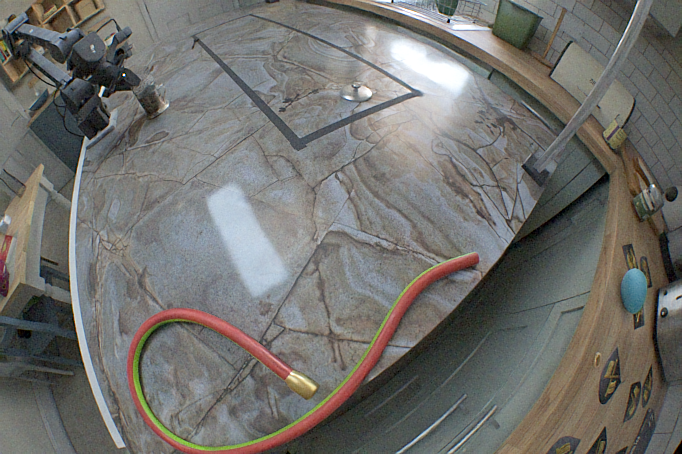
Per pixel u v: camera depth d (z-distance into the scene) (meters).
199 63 0.598
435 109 0.428
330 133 0.393
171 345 0.239
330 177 0.349
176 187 0.355
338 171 0.353
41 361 0.715
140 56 0.802
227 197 0.340
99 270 0.286
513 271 0.746
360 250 0.295
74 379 0.753
